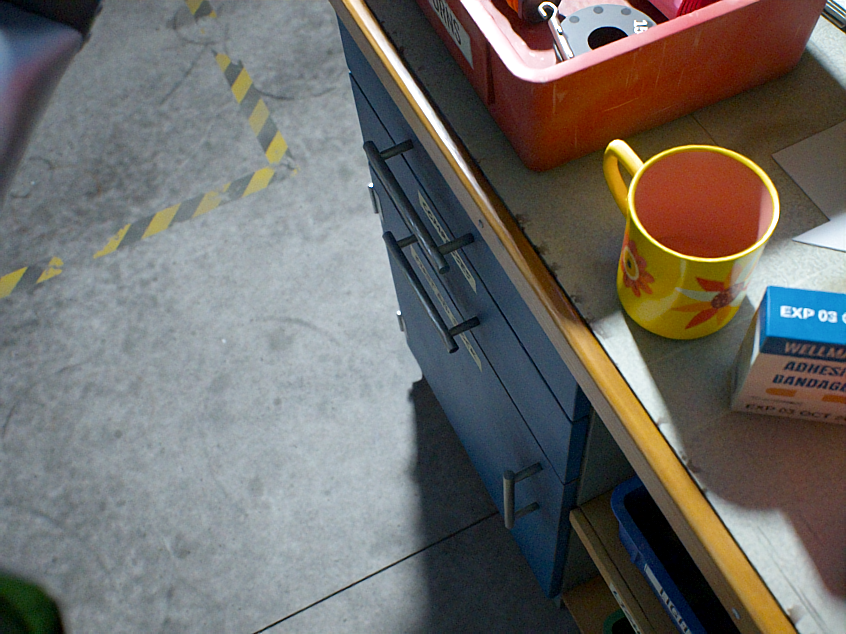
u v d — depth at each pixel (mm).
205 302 1764
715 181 581
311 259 1795
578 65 587
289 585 1475
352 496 1542
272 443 1603
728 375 595
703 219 615
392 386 1641
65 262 1839
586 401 757
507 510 1041
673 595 833
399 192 850
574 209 671
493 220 673
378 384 1645
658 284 561
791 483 556
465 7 623
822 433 570
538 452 960
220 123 1997
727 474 562
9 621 236
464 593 1446
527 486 1101
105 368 1707
